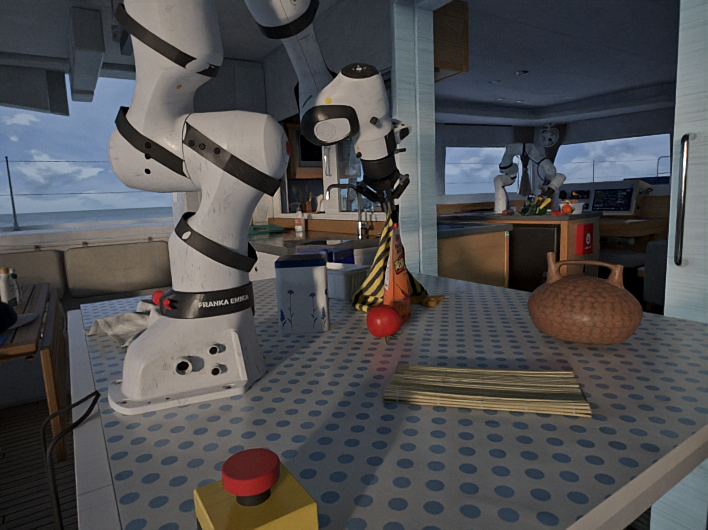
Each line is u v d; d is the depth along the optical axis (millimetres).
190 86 594
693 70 1032
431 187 2012
